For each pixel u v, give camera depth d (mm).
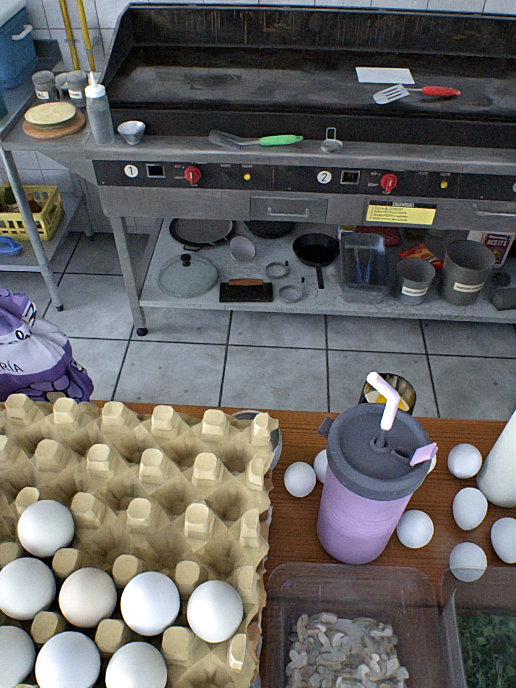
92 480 483
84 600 379
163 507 481
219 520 459
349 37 1870
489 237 2100
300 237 2276
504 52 1867
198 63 1811
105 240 2658
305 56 1857
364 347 2185
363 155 1530
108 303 2355
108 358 2143
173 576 427
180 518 460
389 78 1731
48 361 622
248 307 2065
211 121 1566
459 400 2008
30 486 505
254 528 431
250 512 441
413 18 1810
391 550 671
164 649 371
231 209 1728
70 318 2293
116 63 1761
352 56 1861
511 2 1839
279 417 806
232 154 1545
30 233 2010
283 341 2206
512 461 642
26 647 367
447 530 688
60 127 1605
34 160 2422
